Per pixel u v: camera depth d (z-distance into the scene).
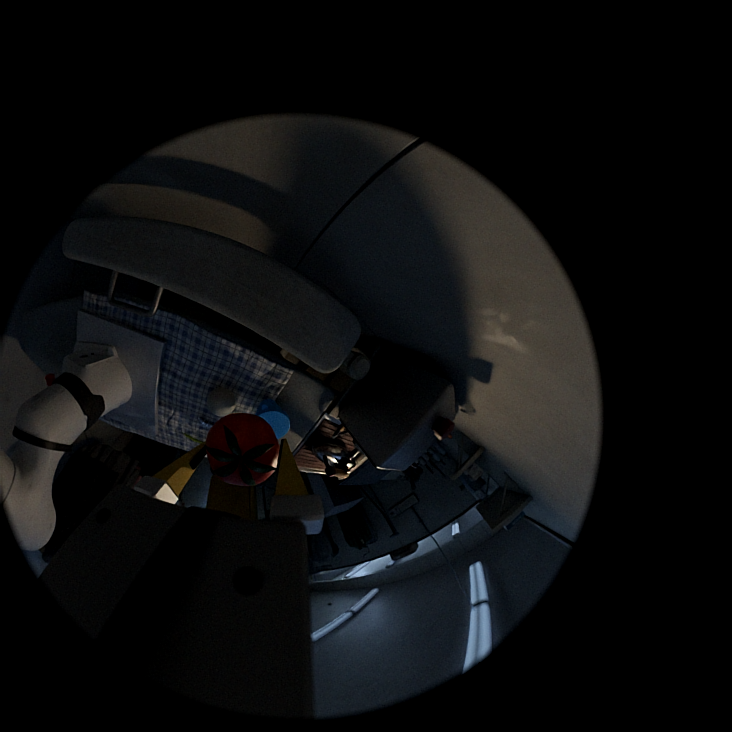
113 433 0.684
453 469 1.104
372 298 0.208
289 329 0.159
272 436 0.094
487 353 0.093
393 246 0.078
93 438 0.454
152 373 0.223
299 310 0.147
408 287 0.124
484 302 0.051
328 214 0.073
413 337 0.228
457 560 1.101
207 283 0.102
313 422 0.456
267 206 0.077
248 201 0.069
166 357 0.231
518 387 0.066
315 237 0.121
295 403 0.395
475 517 1.845
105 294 0.092
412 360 0.325
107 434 0.607
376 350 0.358
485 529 0.996
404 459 0.302
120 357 0.172
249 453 0.082
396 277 0.122
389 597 1.357
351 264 0.149
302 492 0.055
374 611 1.115
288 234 0.132
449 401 0.206
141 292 0.465
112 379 0.159
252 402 0.359
